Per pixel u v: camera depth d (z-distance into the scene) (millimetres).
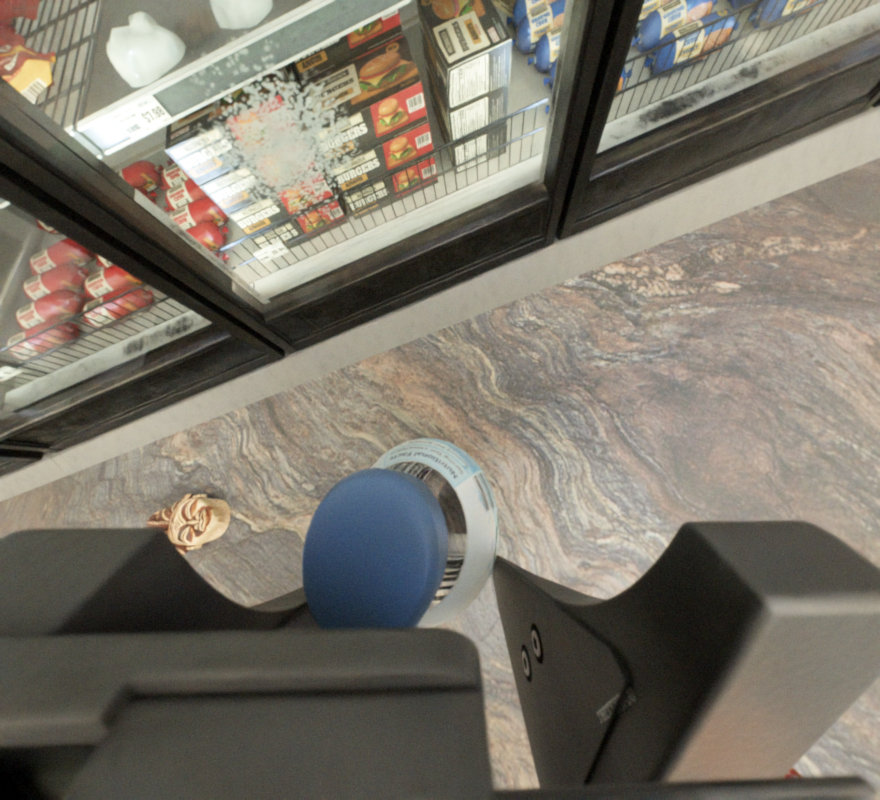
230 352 721
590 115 496
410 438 283
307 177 463
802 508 216
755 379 244
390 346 811
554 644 74
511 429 268
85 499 332
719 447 236
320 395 313
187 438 329
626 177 635
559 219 704
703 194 727
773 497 221
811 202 273
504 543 245
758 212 280
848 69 566
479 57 534
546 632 79
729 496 226
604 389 263
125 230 417
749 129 627
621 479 242
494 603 236
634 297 280
